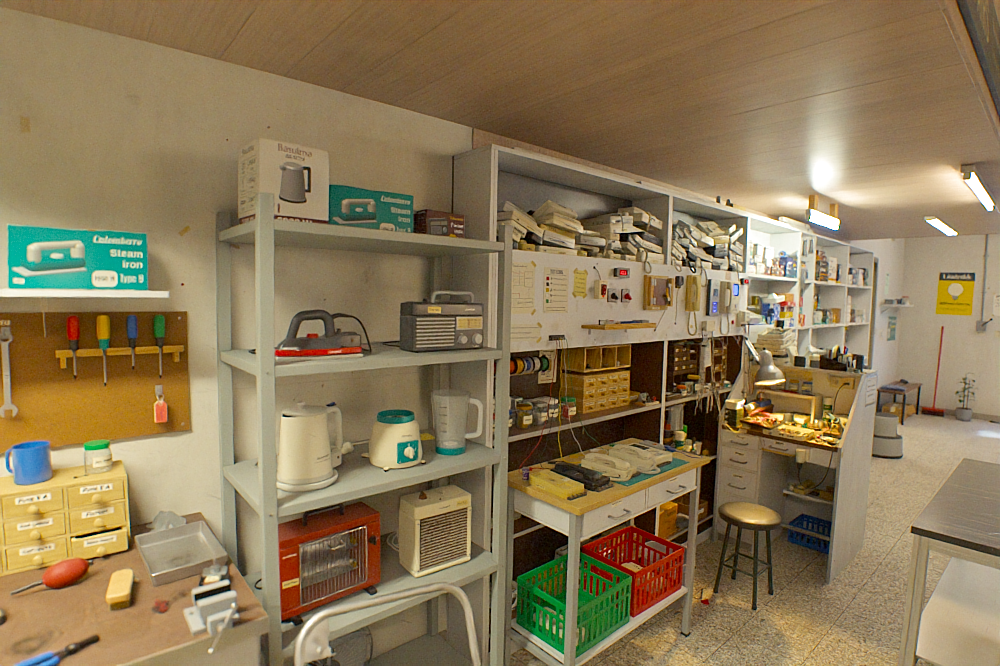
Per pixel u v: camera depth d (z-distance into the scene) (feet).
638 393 9.538
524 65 5.193
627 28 4.400
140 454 4.879
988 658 6.007
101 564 4.078
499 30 4.494
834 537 9.195
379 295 6.454
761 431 10.198
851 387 10.641
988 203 10.090
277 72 5.411
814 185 10.127
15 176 4.141
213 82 5.083
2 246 4.119
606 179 7.971
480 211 6.607
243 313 5.427
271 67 5.286
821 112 6.177
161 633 3.278
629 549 8.460
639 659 7.272
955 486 7.365
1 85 4.030
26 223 4.214
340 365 4.557
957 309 23.150
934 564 9.852
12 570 3.848
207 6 4.097
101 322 4.462
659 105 6.180
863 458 10.122
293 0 4.032
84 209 4.476
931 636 6.490
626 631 6.724
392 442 5.270
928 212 12.518
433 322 5.403
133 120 4.667
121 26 4.379
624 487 6.358
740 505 9.122
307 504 4.432
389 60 5.120
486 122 6.977
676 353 10.118
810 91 5.569
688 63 5.027
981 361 22.525
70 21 4.260
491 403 6.677
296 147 4.711
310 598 4.918
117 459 4.755
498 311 5.816
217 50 4.886
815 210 11.063
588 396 8.427
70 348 4.343
